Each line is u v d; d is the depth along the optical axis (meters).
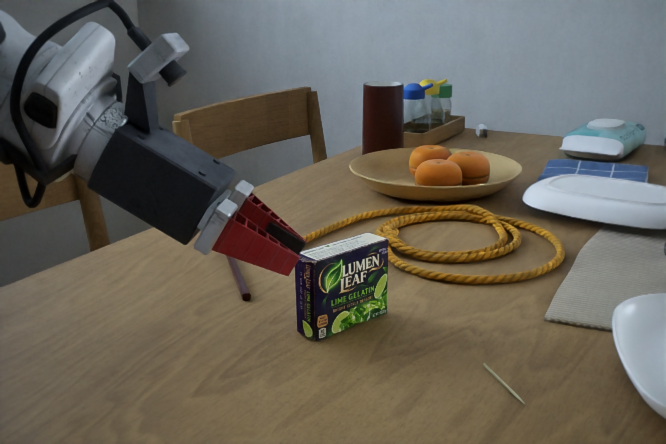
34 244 2.041
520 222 0.974
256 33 2.071
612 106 1.689
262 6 2.041
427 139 1.399
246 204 0.621
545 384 0.611
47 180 0.564
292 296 0.779
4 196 1.069
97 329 0.711
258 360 0.652
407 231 0.969
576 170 1.217
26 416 0.573
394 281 0.815
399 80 1.910
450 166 1.078
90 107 0.570
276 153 2.138
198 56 2.180
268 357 0.657
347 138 2.020
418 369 0.636
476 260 0.864
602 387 0.606
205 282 0.816
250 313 0.742
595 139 1.298
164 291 0.794
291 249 0.625
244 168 2.203
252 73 2.109
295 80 2.051
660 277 0.814
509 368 0.636
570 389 0.604
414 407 0.581
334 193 1.136
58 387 0.613
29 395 0.601
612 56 1.663
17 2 1.899
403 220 0.984
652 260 0.861
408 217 0.994
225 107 1.410
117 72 2.208
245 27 2.083
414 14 1.849
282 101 1.540
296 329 0.708
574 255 0.884
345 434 0.548
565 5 1.683
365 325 0.715
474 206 1.004
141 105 0.576
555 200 0.991
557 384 0.611
